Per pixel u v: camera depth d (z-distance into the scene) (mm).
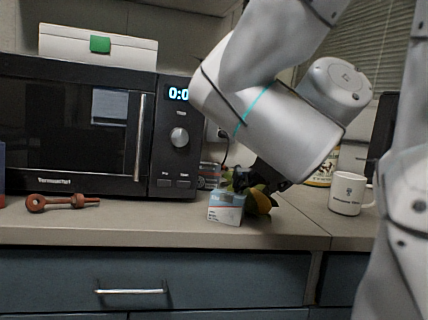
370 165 1178
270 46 388
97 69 665
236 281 690
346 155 1341
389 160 366
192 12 1109
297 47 388
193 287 673
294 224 723
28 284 604
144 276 646
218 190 695
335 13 375
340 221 781
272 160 447
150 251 639
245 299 704
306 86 473
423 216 245
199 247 629
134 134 706
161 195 747
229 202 667
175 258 651
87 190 711
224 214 674
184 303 677
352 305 778
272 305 721
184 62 1138
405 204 252
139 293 609
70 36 744
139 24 1084
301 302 735
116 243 595
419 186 247
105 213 654
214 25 1132
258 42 391
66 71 654
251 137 443
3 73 634
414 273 255
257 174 667
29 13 1016
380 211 323
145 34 1094
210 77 440
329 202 858
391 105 1103
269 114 424
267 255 692
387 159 379
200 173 883
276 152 433
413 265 254
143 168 726
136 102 693
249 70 414
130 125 701
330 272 733
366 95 459
